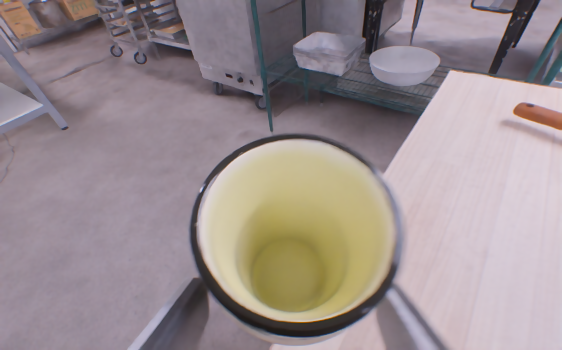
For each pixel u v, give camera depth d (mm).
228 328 1039
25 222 1518
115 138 2025
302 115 2010
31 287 1236
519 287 261
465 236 303
